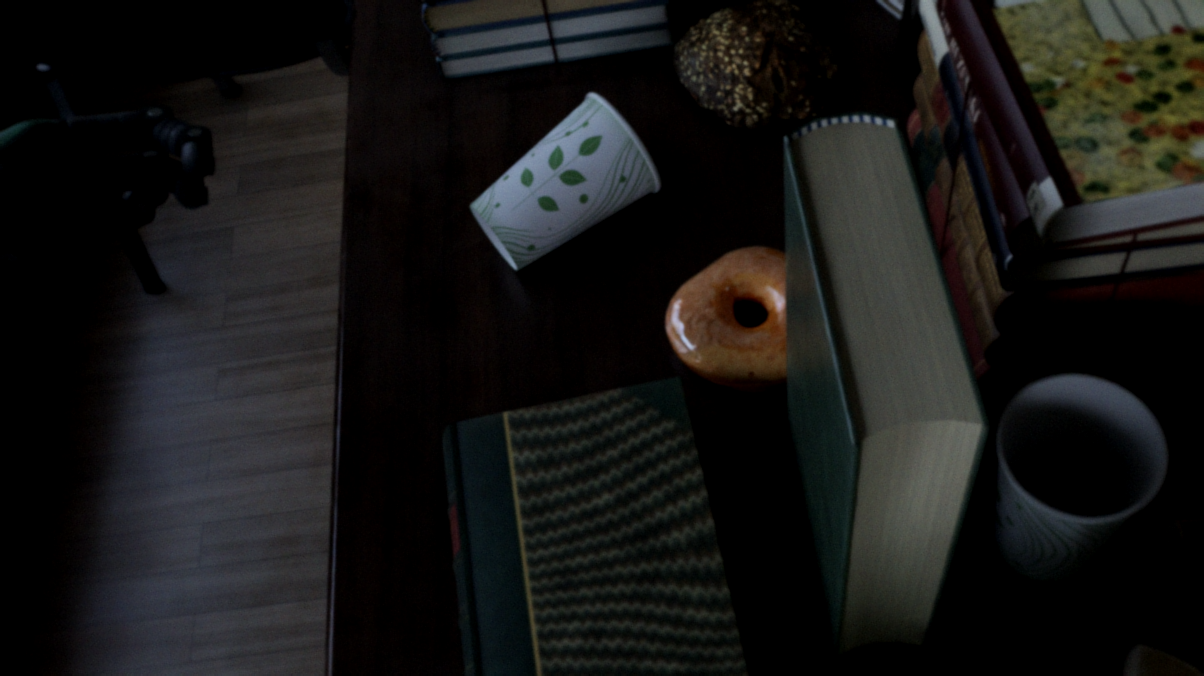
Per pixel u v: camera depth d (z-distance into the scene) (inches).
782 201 32.08
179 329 71.29
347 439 30.05
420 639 26.91
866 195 19.61
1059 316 25.42
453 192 33.97
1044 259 23.52
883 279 18.68
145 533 64.05
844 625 23.70
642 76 35.34
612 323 30.76
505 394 30.08
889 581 22.36
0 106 84.92
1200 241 23.20
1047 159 21.39
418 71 36.86
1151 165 20.96
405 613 27.31
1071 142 21.49
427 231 33.33
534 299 31.53
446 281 32.29
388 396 30.57
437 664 26.54
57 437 68.34
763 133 33.46
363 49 37.79
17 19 51.29
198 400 68.27
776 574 26.51
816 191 19.81
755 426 28.57
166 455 66.56
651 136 34.01
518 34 35.25
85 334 72.18
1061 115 21.85
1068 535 22.67
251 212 75.53
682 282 31.13
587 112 30.93
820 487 22.70
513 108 35.40
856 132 20.36
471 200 33.71
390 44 37.73
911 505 19.61
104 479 66.31
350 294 32.53
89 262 75.33
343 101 79.72
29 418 69.38
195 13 49.63
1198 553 25.31
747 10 34.31
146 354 70.64
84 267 75.16
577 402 27.22
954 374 17.60
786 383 28.52
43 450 67.99
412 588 27.62
